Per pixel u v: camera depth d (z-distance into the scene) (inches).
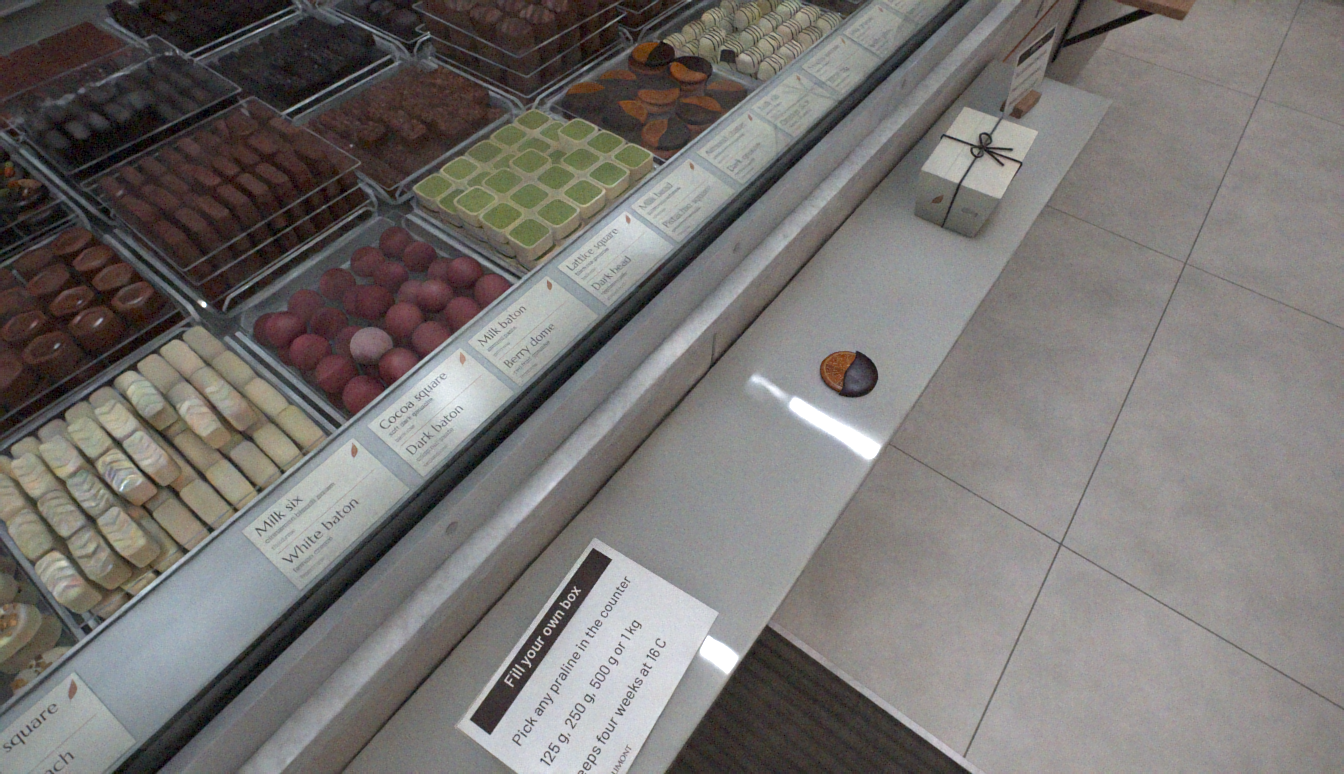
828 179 24.25
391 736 16.66
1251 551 48.47
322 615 13.84
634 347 18.54
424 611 15.33
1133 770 40.43
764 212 21.28
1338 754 40.89
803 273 25.93
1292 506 50.54
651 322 18.66
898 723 41.92
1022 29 37.96
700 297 20.40
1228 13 94.53
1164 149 76.09
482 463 15.92
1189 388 56.84
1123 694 42.90
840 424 22.01
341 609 13.90
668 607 18.26
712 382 22.96
